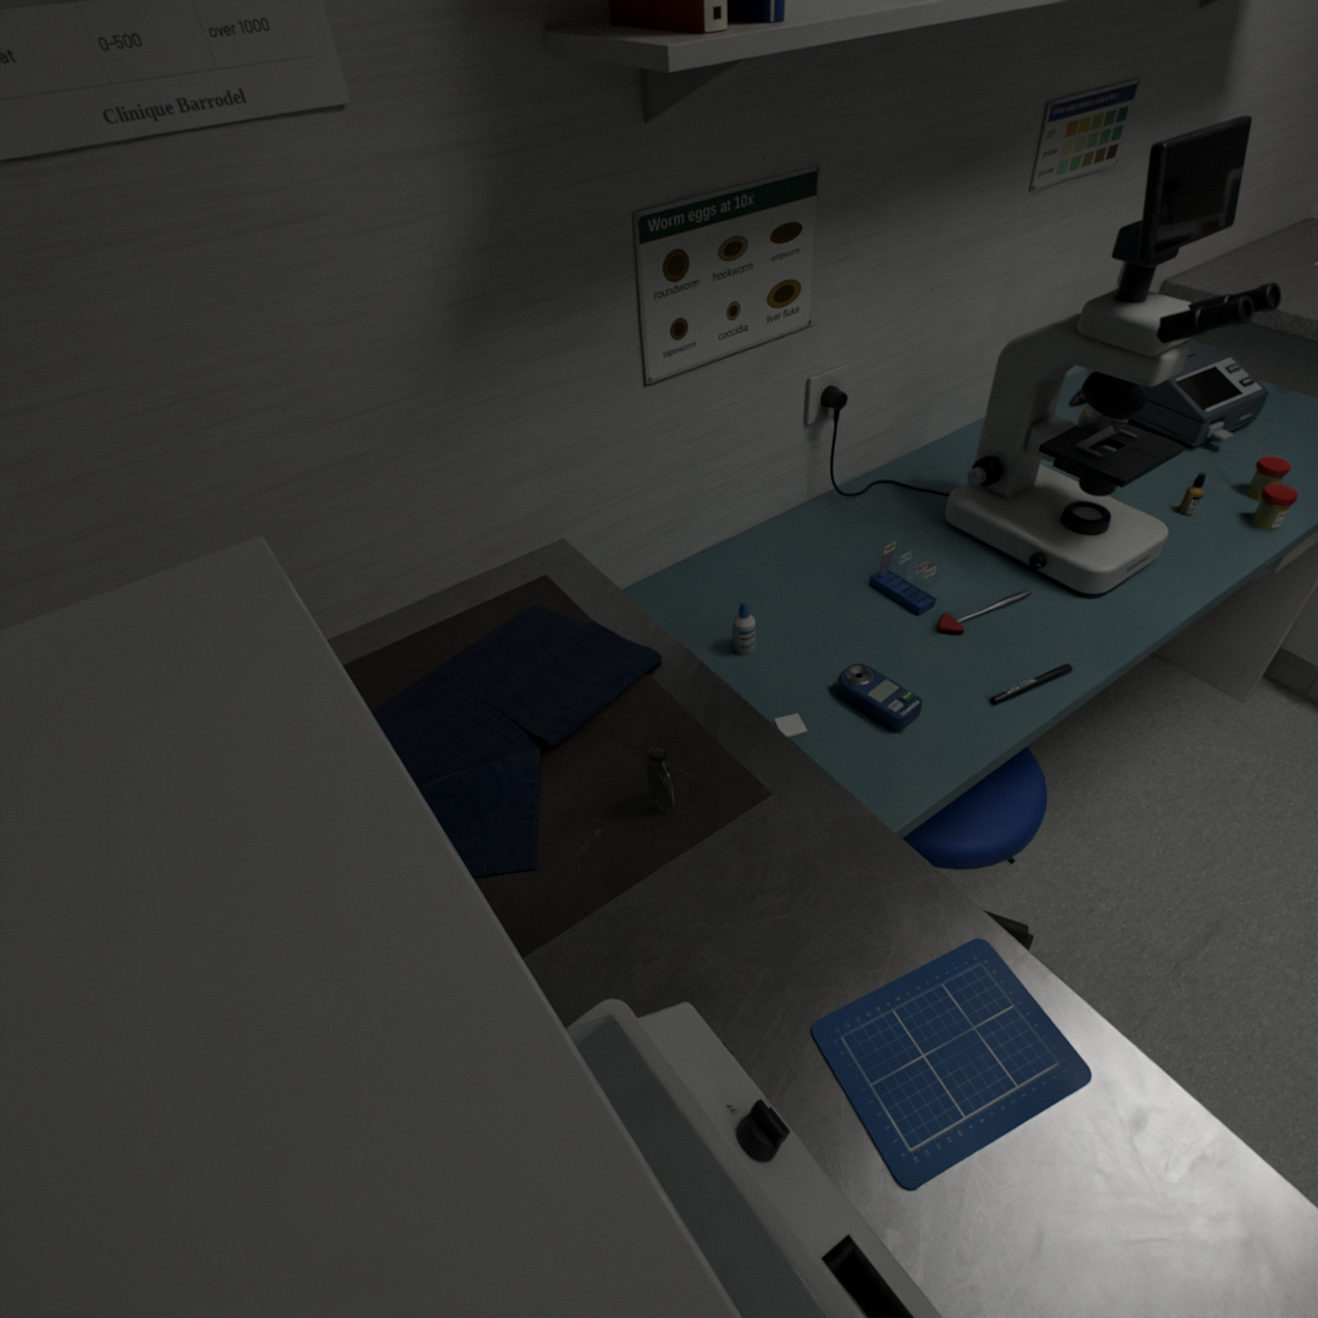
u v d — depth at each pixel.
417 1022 0.175
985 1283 0.546
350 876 0.203
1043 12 1.221
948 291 1.431
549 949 0.739
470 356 0.984
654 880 0.784
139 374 0.797
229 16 0.696
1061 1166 0.593
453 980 0.181
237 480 0.903
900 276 1.341
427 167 0.848
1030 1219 0.571
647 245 1.037
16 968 0.189
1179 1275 0.544
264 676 0.258
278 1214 0.150
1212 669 2.109
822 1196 0.515
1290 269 1.836
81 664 0.268
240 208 0.774
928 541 1.394
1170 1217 0.567
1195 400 1.521
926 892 0.759
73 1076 0.171
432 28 0.787
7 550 0.811
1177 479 1.491
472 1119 0.160
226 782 0.227
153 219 0.740
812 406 1.371
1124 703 2.104
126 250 0.741
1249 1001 1.541
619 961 0.727
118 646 0.273
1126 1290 0.540
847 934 0.733
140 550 0.883
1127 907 1.693
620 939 0.742
